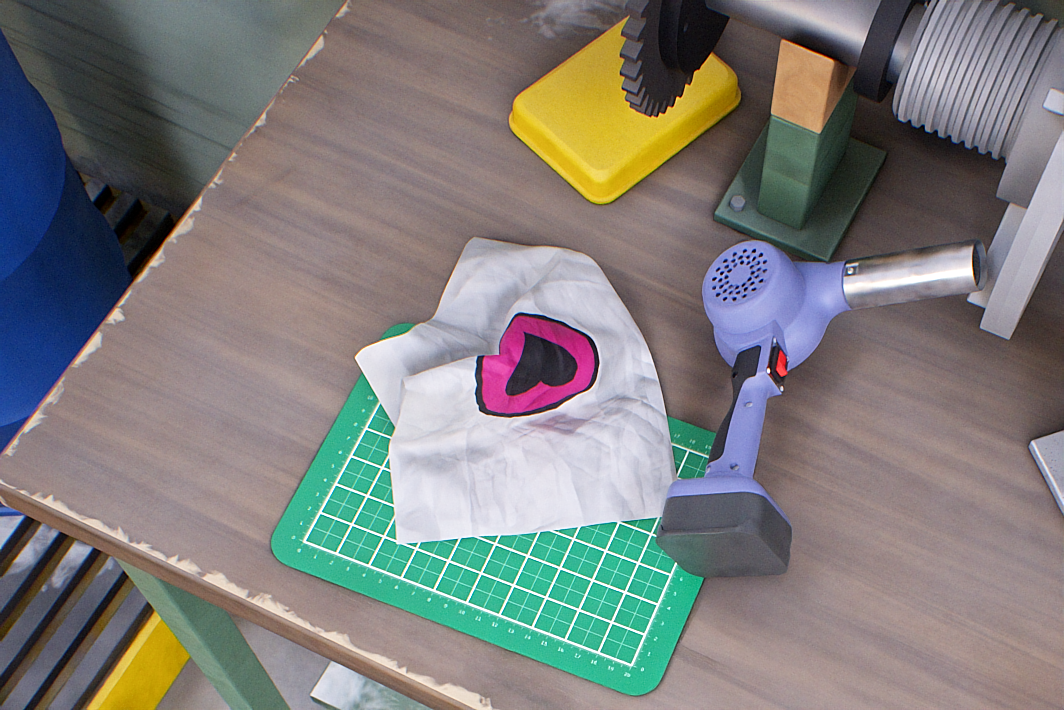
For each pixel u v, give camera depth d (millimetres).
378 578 1008
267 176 1132
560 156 1129
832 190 1134
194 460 1040
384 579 1008
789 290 1007
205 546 1016
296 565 1010
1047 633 1014
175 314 1083
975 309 1111
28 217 1489
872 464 1059
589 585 1012
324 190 1129
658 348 1089
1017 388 1087
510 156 1147
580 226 1126
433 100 1164
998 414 1078
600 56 1154
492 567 1015
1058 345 1101
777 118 1026
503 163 1145
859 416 1073
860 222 1137
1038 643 1011
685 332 1094
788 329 1023
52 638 1776
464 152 1147
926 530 1041
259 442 1047
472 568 1014
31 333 1579
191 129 1853
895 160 1159
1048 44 924
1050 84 899
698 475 1047
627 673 989
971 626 1014
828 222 1123
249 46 1641
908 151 1163
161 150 1934
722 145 1159
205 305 1087
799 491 1049
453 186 1135
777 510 963
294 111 1155
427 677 986
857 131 1168
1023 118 932
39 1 1761
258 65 1664
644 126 1131
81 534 1035
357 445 1046
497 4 1202
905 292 1002
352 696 1720
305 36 1577
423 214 1124
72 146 2040
